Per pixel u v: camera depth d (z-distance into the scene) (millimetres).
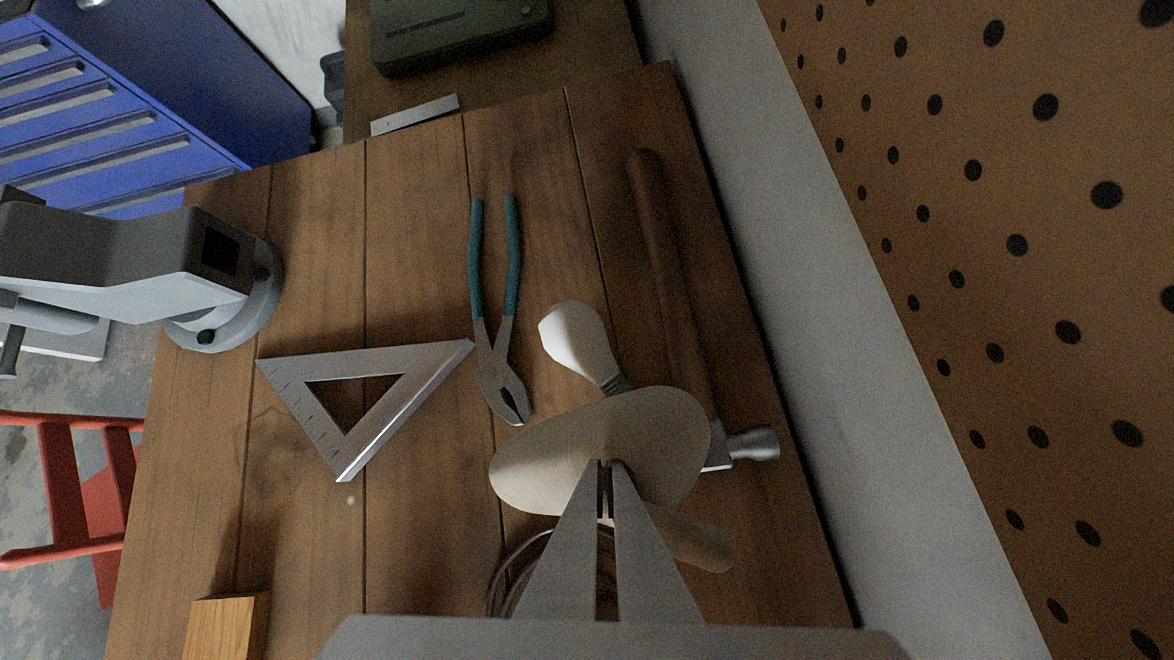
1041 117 108
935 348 162
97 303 424
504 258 481
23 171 1210
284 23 1429
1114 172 95
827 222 267
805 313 326
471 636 65
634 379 416
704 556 199
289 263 526
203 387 490
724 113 410
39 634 1346
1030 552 139
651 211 444
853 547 330
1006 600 186
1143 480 102
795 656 60
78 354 1565
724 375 404
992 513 151
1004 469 142
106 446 958
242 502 441
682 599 102
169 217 427
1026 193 115
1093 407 110
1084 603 124
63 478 849
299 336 491
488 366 430
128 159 1202
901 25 145
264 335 499
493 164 525
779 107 297
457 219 508
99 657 1294
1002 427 139
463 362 450
